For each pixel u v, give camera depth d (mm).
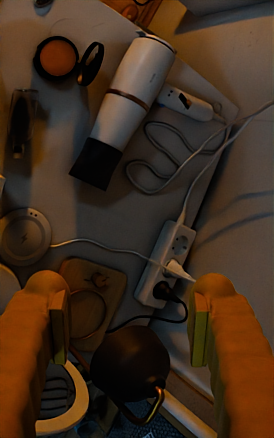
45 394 365
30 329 149
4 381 107
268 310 588
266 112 731
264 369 119
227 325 158
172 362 706
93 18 529
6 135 508
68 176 580
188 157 706
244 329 155
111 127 535
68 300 200
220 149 675
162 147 661
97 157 540
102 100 579
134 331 489
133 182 637
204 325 172
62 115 548
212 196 778
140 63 523
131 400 464
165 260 682
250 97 781
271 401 99
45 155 550
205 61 957
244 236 680
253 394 103
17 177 533
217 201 763
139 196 665
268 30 798
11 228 538
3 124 501
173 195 708
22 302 179
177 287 769
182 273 660
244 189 716
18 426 89
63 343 173
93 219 624
